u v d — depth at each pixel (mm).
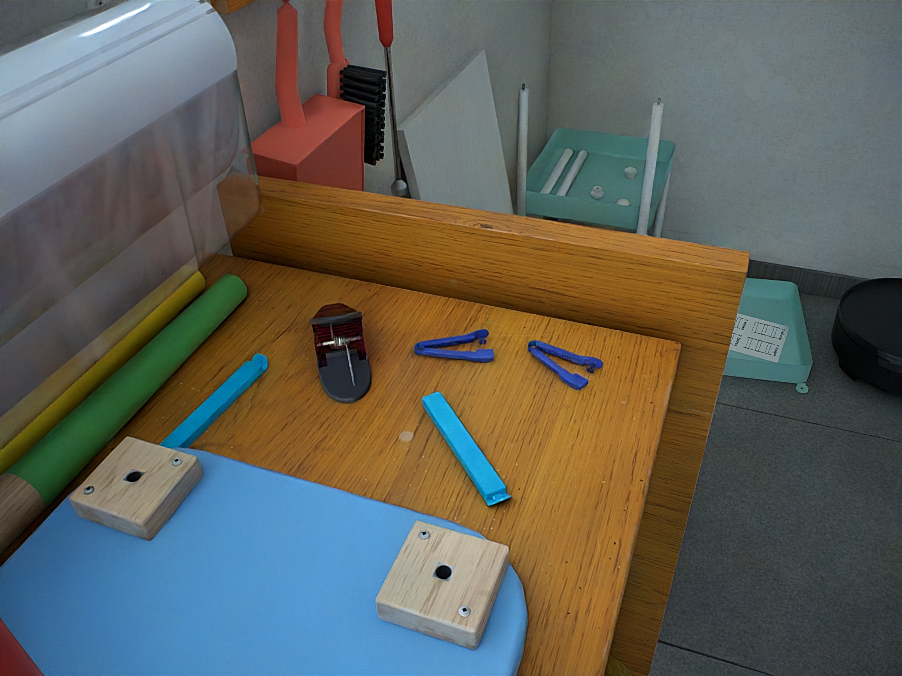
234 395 562
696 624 1282
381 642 391
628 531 462
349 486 497
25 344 434
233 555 435
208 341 620
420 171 1167
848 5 1579
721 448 1584
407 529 445
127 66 471
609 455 510
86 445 506
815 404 1673
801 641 1250
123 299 501
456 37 1276
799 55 1669
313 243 691
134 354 599
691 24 1710
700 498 1486
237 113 575
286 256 713
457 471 504
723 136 1832
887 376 1638
